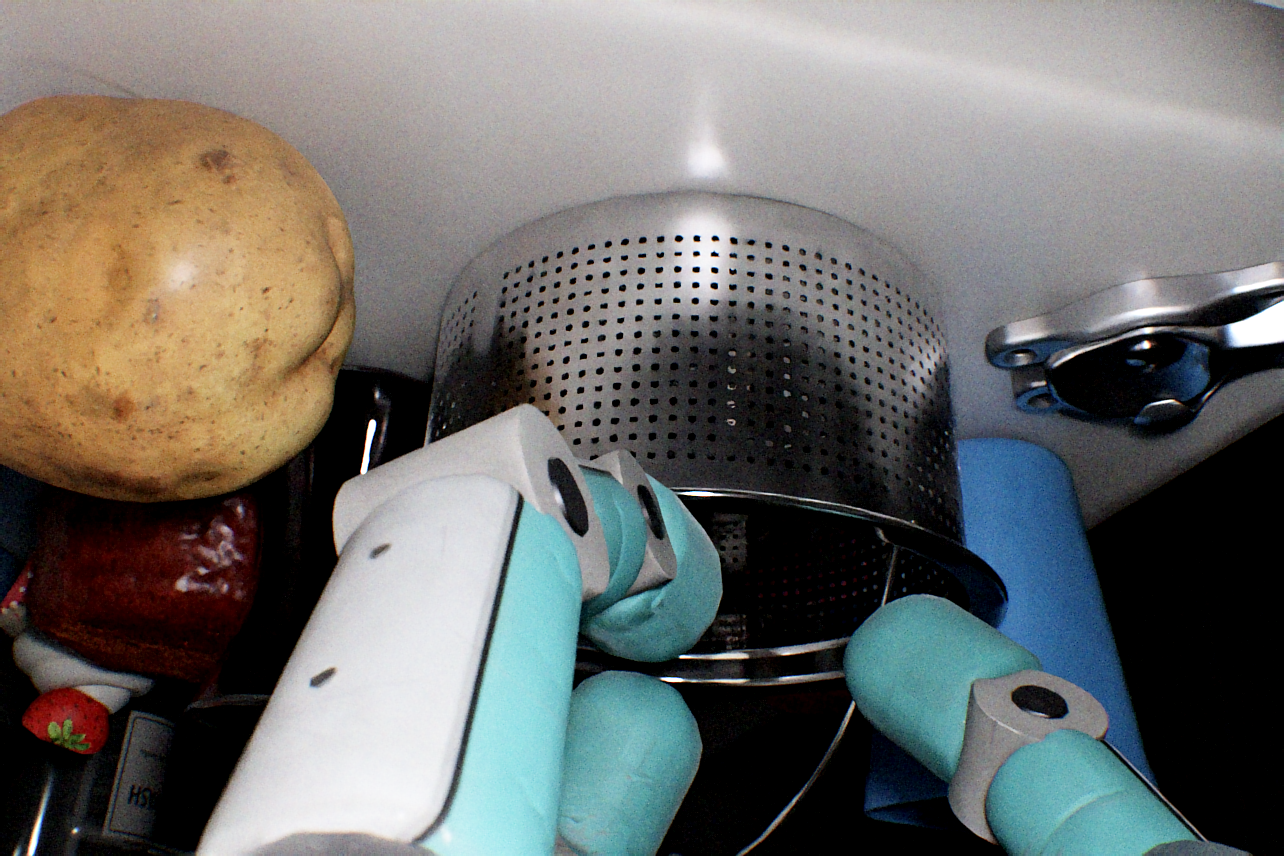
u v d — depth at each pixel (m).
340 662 0.085
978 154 0.223
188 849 0.673
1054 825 0.154
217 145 0.192
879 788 0.301
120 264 0.182
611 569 0.138
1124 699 0.297
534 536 0.107
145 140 0.191
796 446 0.213
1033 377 0.289
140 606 0.316
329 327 0.206
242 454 0.206
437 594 0.091
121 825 0.560
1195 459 0.335
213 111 0.202
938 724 0.179
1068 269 0.255
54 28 0.205
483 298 0.248
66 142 0.192
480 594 0.093
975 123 0.215
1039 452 0.322
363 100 0.218
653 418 0.327
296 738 0.078
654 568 0.155
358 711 0.078
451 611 0.090
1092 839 0.149
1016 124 0.215
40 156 0.190
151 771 0.581
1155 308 0.254
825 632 0.307
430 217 0.249
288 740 0.078
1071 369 0.267
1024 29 0.212
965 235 0.246
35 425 0.192
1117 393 0.275
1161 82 0.215
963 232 0.245
